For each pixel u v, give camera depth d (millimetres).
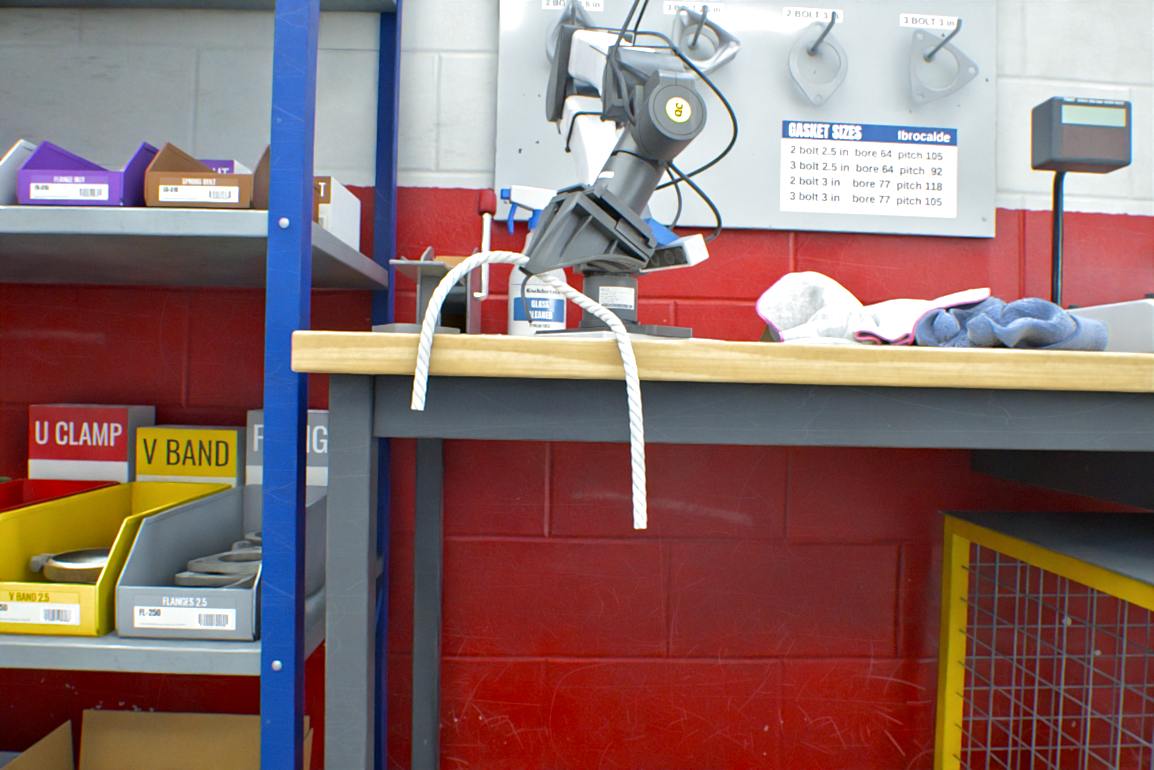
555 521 1337
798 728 1355
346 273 1106
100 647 821
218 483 1201
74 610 837
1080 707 1373
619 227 773
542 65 1309
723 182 1321
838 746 1358
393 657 1329
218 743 1106
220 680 1319
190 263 1032
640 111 747
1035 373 727
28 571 943
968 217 1337
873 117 1329
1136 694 1377
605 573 1341
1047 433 789
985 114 1336
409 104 1322
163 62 1306
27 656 818
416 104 1322
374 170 1321
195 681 1318
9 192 849
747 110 1322
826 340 877
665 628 1345
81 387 1306
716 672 1349
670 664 1346
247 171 1163
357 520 755
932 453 1359
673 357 714
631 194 778
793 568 1352
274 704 824
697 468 1345
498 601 1335
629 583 1342
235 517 1164
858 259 1351
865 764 1360
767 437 779
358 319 1322
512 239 1330
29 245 898
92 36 1301
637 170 782
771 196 1324
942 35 1332
